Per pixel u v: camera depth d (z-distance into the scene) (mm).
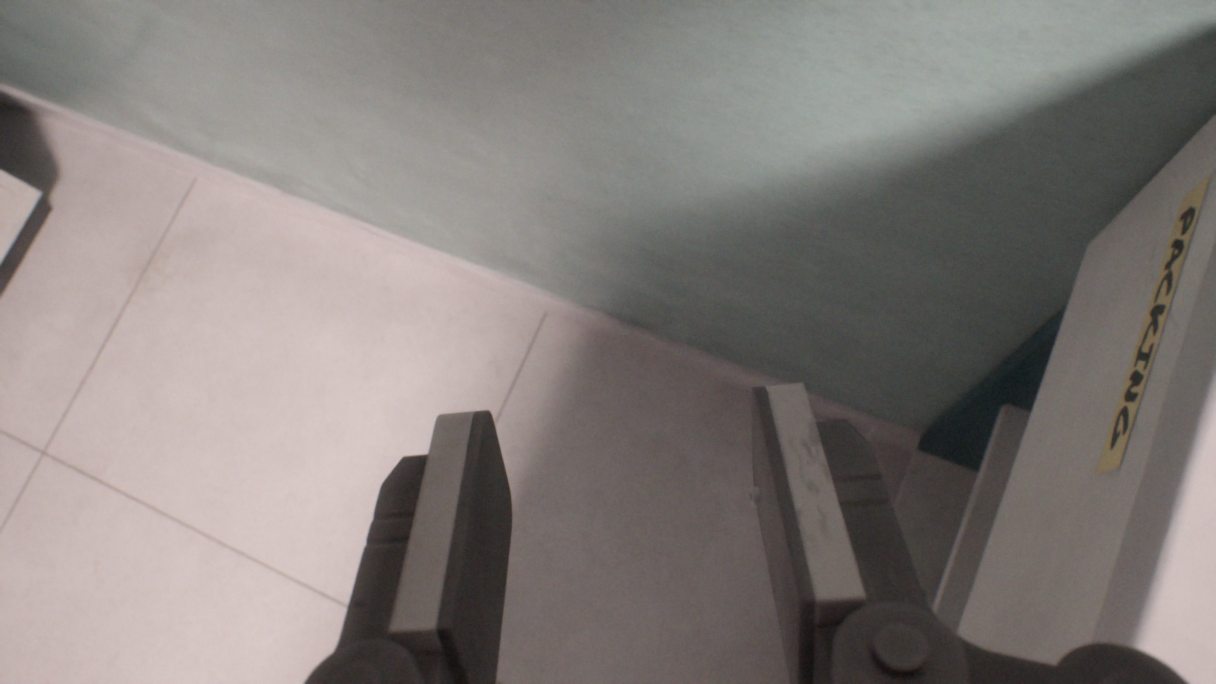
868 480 110
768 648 1100
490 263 1157
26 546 1289
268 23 677
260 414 1288
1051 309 579
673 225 728
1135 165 399
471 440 117
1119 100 363
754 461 128
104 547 1270
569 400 1223
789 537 99
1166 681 80
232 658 1200
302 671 1181
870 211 554
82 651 1234
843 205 561
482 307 1279
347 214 1243
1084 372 379
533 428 1220
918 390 887
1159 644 228
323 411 1274
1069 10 328
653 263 853
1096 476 313
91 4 817
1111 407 326
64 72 1136
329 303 1318
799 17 399
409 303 1298
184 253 1379
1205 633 228
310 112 852
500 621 119
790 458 108
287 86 805
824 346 878
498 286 1233
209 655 1206
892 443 1131
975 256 552
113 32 874
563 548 1171
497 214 919
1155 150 384
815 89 449
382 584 104
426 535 104
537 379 1237
